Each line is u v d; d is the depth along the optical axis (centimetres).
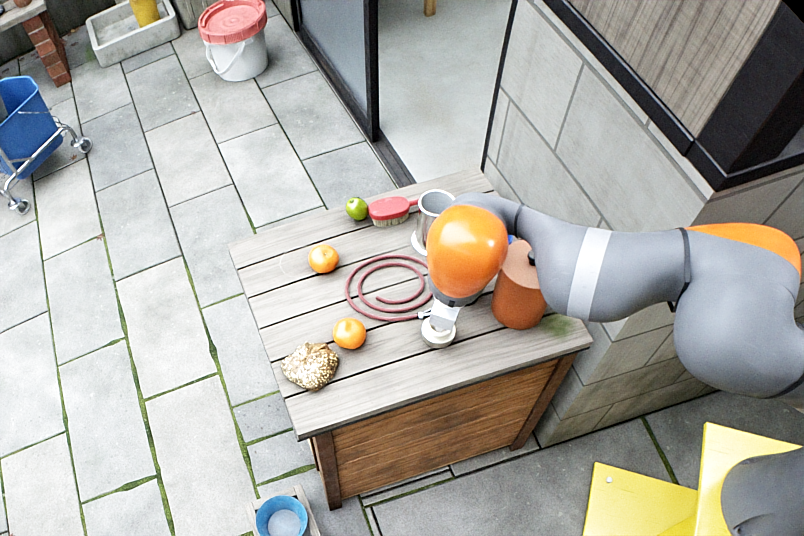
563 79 90.2
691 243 63.7
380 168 207.2
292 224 131.4
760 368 60.5
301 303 124.8
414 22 227.3
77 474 200.8
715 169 68.3
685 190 74.6
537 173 111.2
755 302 58.5
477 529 164.8
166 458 194.4
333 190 209.1
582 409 143.1
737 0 57.0
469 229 75.7
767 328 58.7
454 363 113.0
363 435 131.7
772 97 57.7
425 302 117.5
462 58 214.8
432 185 125.8
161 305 212.1
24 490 204.6
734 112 62.7
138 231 225.6
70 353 216.0
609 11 74.8
